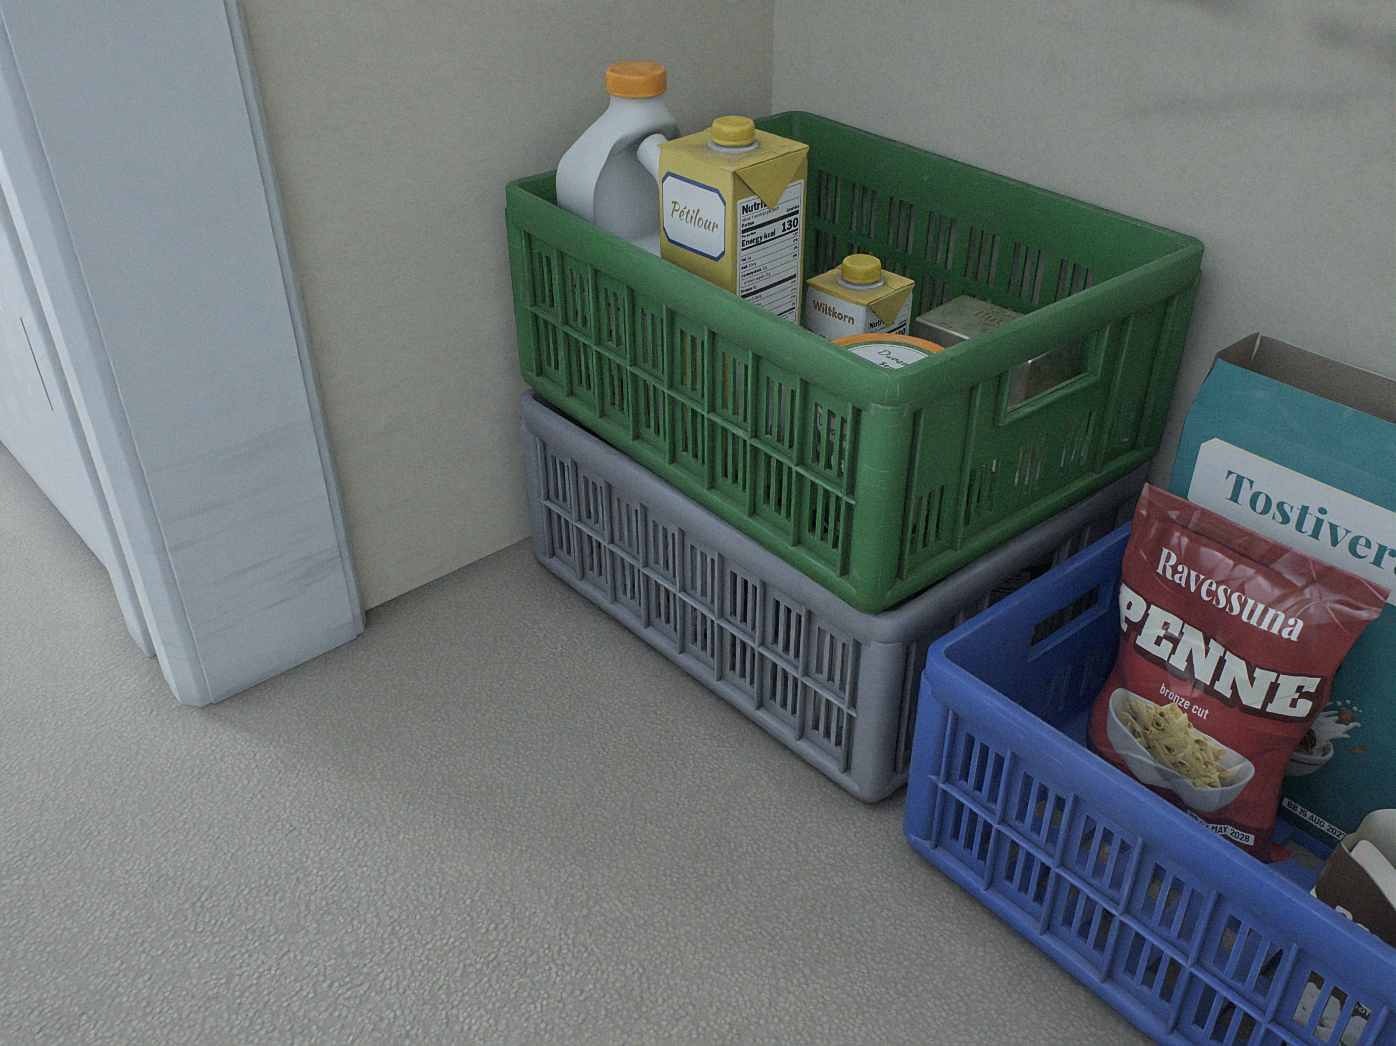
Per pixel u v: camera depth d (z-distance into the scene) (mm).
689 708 951
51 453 1079
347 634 1014
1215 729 766
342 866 828
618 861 830
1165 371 857
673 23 1004
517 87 935
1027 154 930
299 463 916
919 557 771
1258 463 759
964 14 927
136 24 723
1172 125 837
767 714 911
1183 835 633
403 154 897
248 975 760
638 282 819
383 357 957
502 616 1045
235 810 869
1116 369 817
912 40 971
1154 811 643
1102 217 866
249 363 856
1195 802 802
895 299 851
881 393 676
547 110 961
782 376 747
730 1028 729
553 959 768
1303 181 786
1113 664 925
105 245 762
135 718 946
